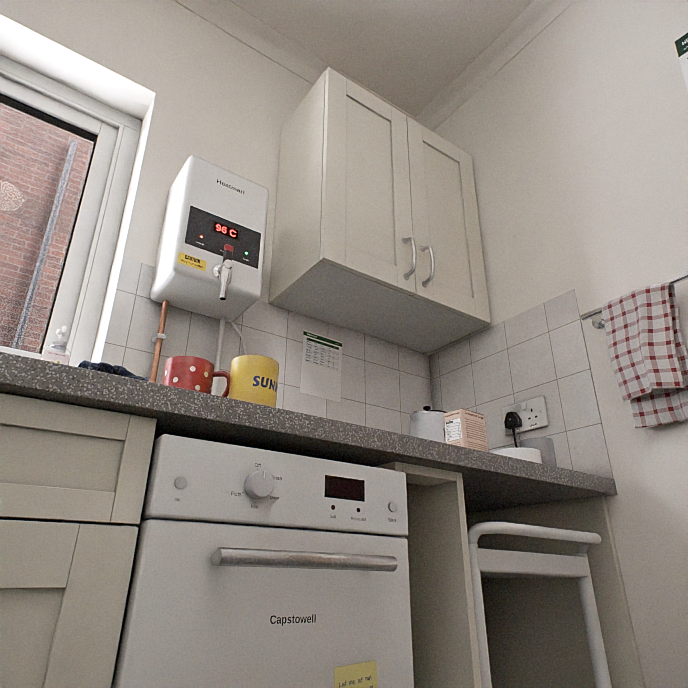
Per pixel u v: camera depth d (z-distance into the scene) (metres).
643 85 1.548
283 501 0.807
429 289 1.635
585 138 1.666
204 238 1.359
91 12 1.644
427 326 1.785
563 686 1.295
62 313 1.434
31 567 0.620
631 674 1.184
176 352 1.417
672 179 1.404
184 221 1.346
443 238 1.783
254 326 1.587
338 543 0.841
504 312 1.755
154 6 1.800
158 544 0.690
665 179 1.420
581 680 1.265
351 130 1.691
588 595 1.227
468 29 2.014
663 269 1.362
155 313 1.421
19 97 1.575
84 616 0.633
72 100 1.654
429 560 1.093
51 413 0.684
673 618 1.162
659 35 1.548
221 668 0.685
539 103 1.866
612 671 1.216
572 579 1.336
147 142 1.599
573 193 1.649
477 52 2.097
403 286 1.569
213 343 1.489
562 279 1.602
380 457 0.982
